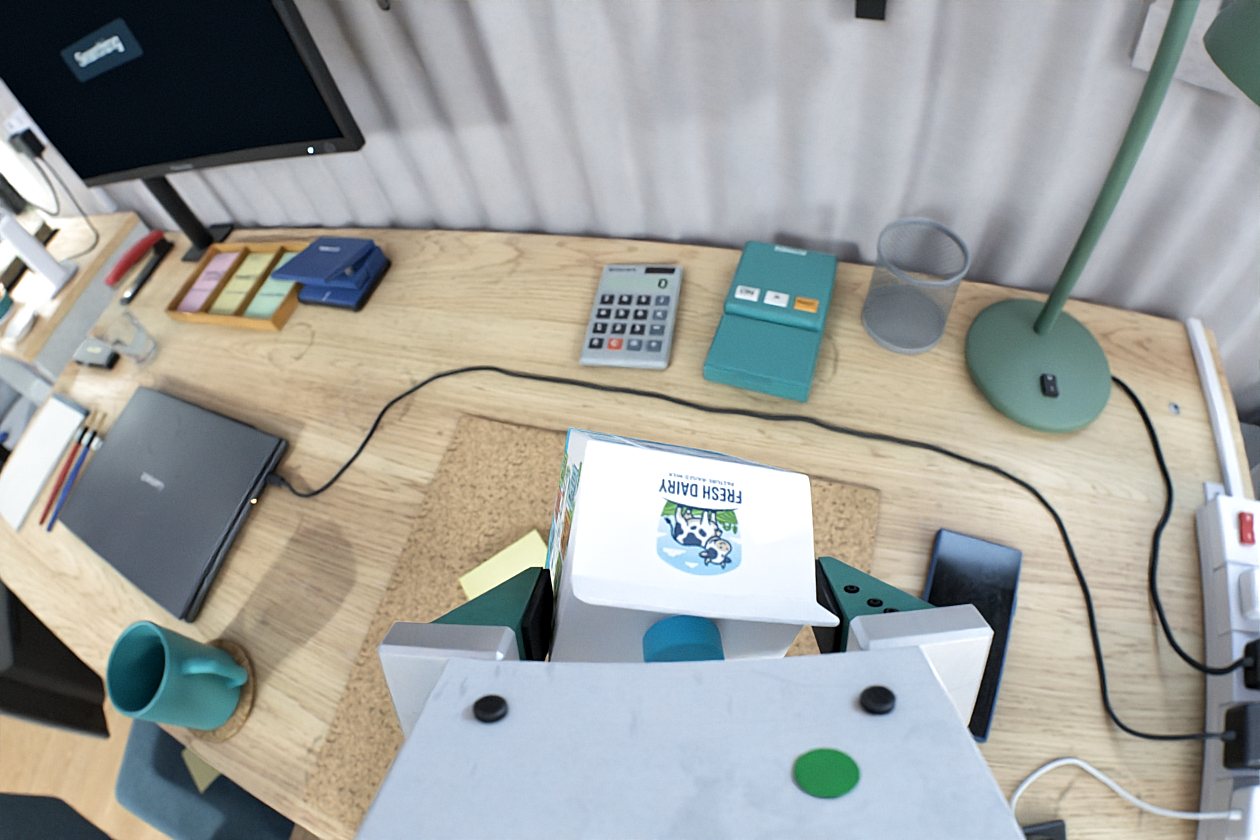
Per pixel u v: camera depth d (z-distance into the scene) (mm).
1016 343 484
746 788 75
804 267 558
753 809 71
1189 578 356
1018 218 500
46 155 899
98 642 517
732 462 157
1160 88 265
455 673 106
